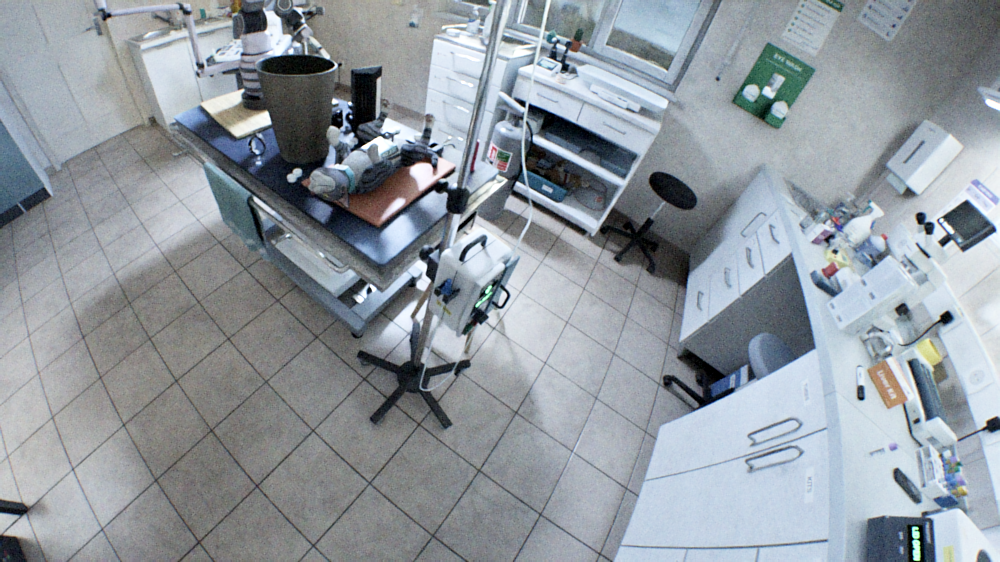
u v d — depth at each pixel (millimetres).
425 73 2549
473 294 596
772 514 471
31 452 881
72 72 1837
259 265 1661
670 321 1701
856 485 332
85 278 1463
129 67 2149
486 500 1078
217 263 1639
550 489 1112
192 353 1308
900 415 424
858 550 255
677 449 984
